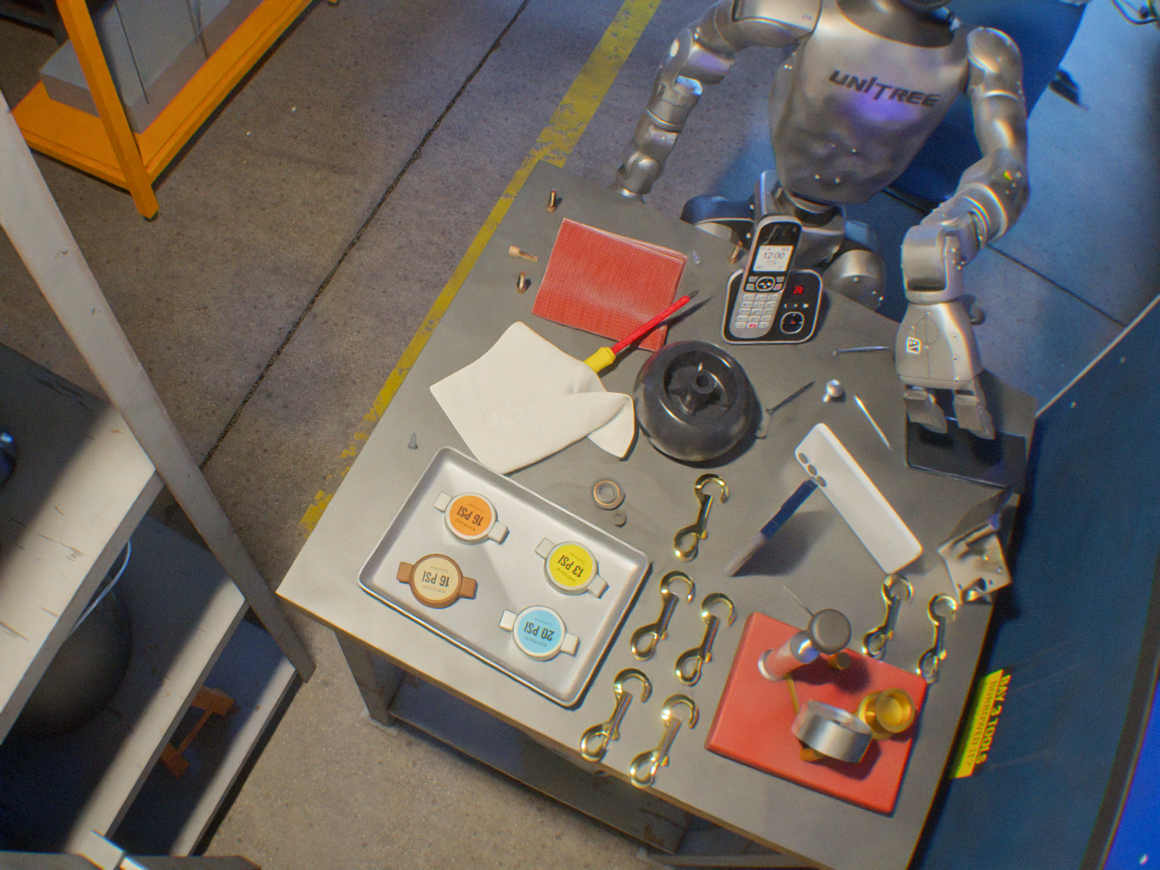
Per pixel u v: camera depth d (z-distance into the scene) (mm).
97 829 1053
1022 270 2159
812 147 1090
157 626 1163
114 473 788
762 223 903
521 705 875
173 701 1124
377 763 1680
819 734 757
